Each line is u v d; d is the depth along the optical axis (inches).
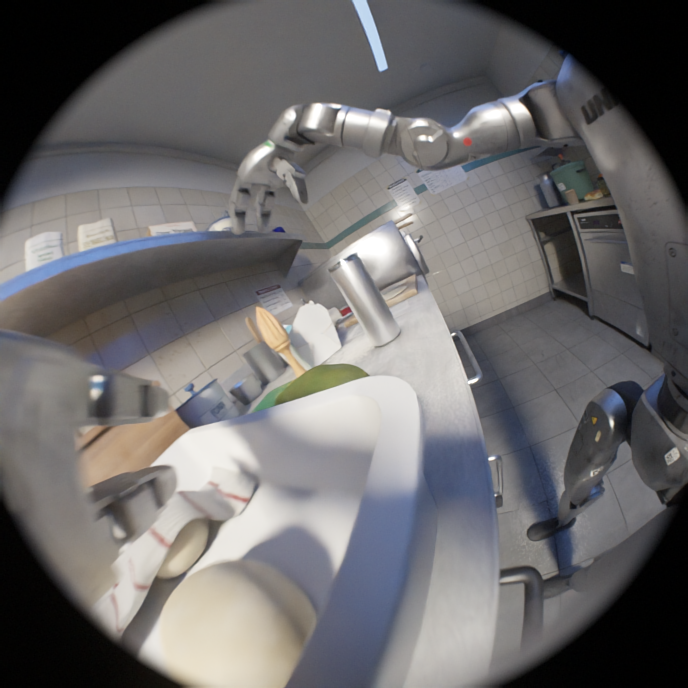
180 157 24.78
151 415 3.30
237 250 27.75
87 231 7.71
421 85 28.47
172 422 8.67
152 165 18.76
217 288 29.19
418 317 14.34
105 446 4.85
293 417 3.74
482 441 3.70
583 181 15.12
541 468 20.19
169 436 8.19
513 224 48.59
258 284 37.84
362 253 39.88
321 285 46.21
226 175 38.13
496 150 4.50
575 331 34.57
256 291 36.59
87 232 7.73
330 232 74.03
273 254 39.57
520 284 57.09
